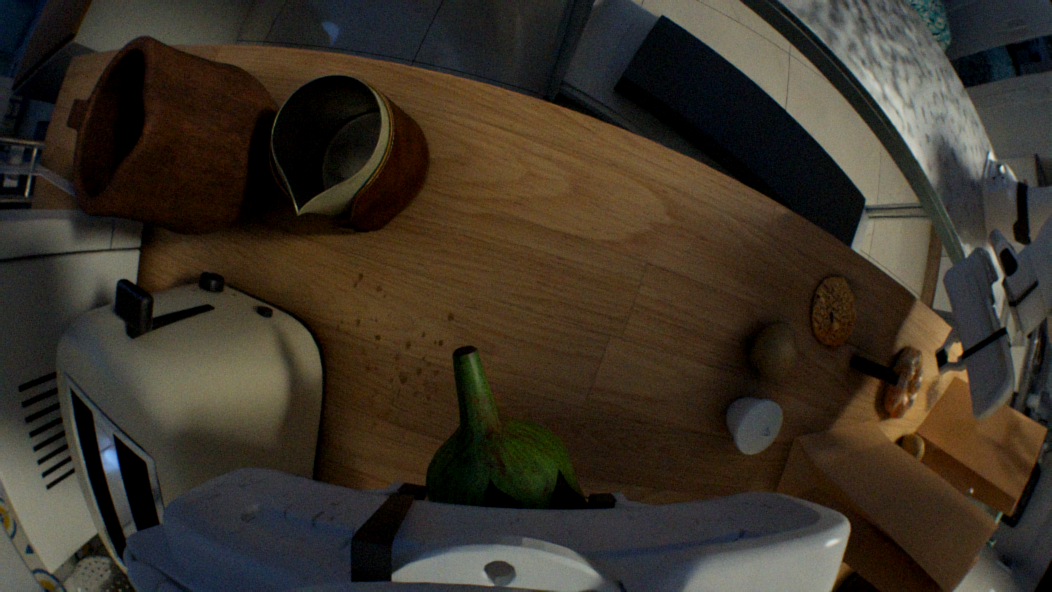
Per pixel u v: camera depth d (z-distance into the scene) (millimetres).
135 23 522
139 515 135
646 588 64
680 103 887
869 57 322
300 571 61
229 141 194
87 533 159
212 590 52
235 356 200
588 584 65
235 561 57
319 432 305
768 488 342
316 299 309
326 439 320
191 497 76
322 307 309
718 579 57
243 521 75
